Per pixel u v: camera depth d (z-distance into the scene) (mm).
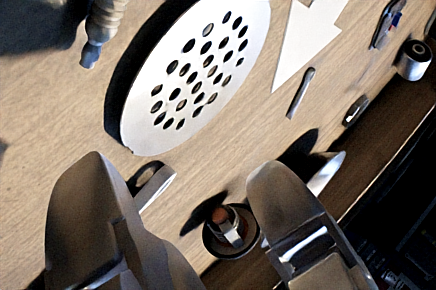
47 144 221
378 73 625
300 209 170
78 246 113
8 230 246
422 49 625
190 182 375
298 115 464
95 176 127
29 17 167
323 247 173
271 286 630
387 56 602
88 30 178
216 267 660
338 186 679
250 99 349
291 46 336
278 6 286
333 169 603
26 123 202
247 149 419
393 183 2385
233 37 254
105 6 171
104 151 258
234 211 434
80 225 118
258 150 444
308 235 167
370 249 2458
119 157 273
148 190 301
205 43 256
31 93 193
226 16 253
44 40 179
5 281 281
